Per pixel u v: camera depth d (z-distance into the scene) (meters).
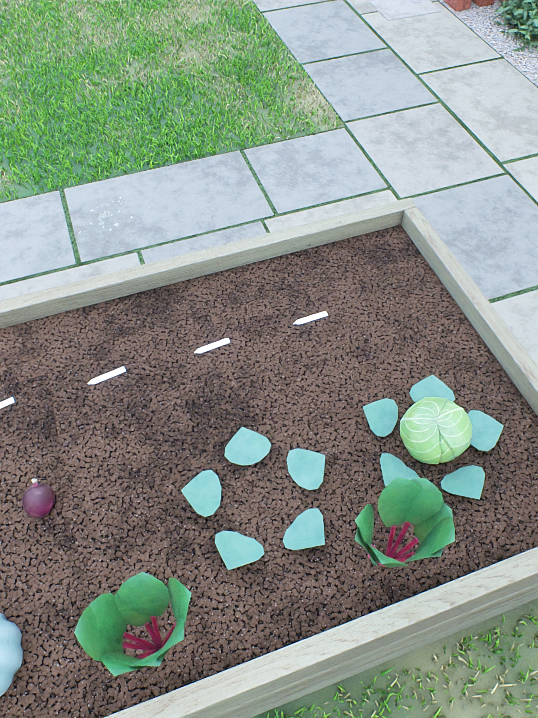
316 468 1.332
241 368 1.527
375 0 3.665
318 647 1.091
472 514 1.298
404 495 1.067
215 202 2.568
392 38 3.397
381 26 3.480
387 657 1.447
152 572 1.229
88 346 1.570
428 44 3.356
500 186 2.623
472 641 1.551
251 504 1.314
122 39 3.401
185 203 2.565
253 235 2.446
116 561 1.242
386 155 2.756
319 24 3.495
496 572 1.168
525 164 2.714
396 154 2.760
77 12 3.605
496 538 1.267
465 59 3.259
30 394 1.484
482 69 3.197
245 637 1.156
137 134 2.828
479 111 2.964
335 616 1.178
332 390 1.487
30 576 1.225
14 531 1.280
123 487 1.339
